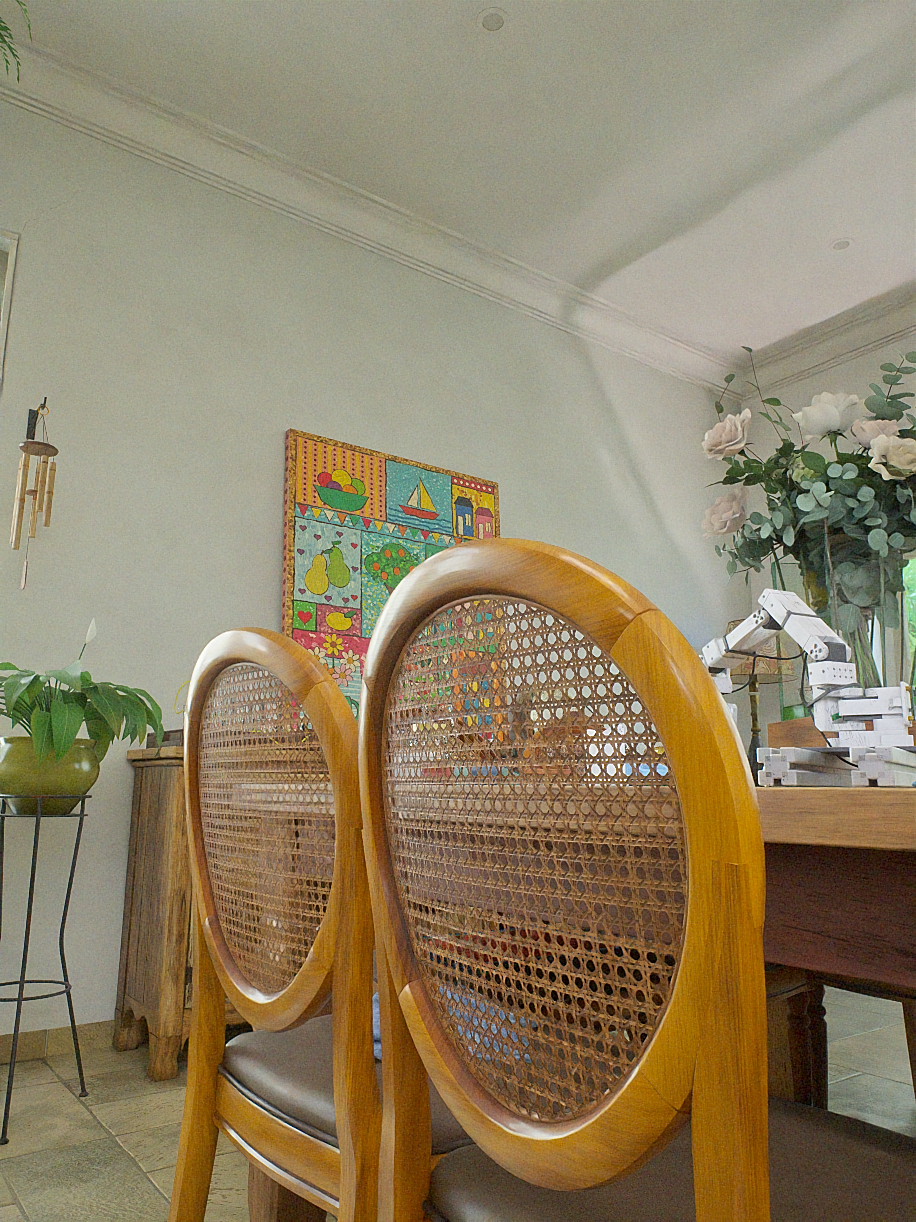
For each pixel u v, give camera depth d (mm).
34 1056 2574
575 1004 591
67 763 2206
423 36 2850
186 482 3124
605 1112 555
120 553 2952
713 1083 497
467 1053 695
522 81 3026
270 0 2726
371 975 883
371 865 825
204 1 2732
